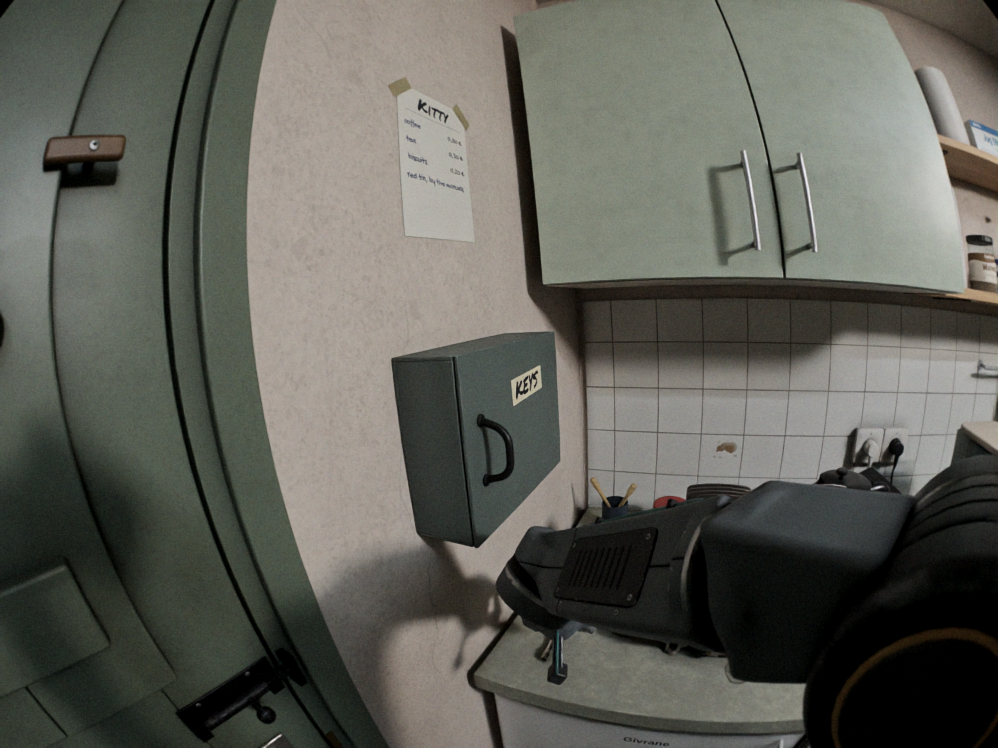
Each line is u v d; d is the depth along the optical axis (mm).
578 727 482
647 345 907
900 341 594
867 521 90
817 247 451
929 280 349
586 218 614
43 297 106
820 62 345
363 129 344
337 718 288
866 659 53
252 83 211
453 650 505
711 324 828
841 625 66
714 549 129
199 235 206
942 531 51
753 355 794
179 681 170
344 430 353
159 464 197
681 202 540
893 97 286
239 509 241
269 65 229
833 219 426
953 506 56
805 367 736
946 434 537
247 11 177
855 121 352
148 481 188
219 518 234
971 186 355
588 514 1009
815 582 87
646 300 887
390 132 380
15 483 86
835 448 722
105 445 161
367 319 376
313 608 291
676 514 183
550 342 581
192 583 207
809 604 88
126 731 104
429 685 449
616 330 934
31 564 84
